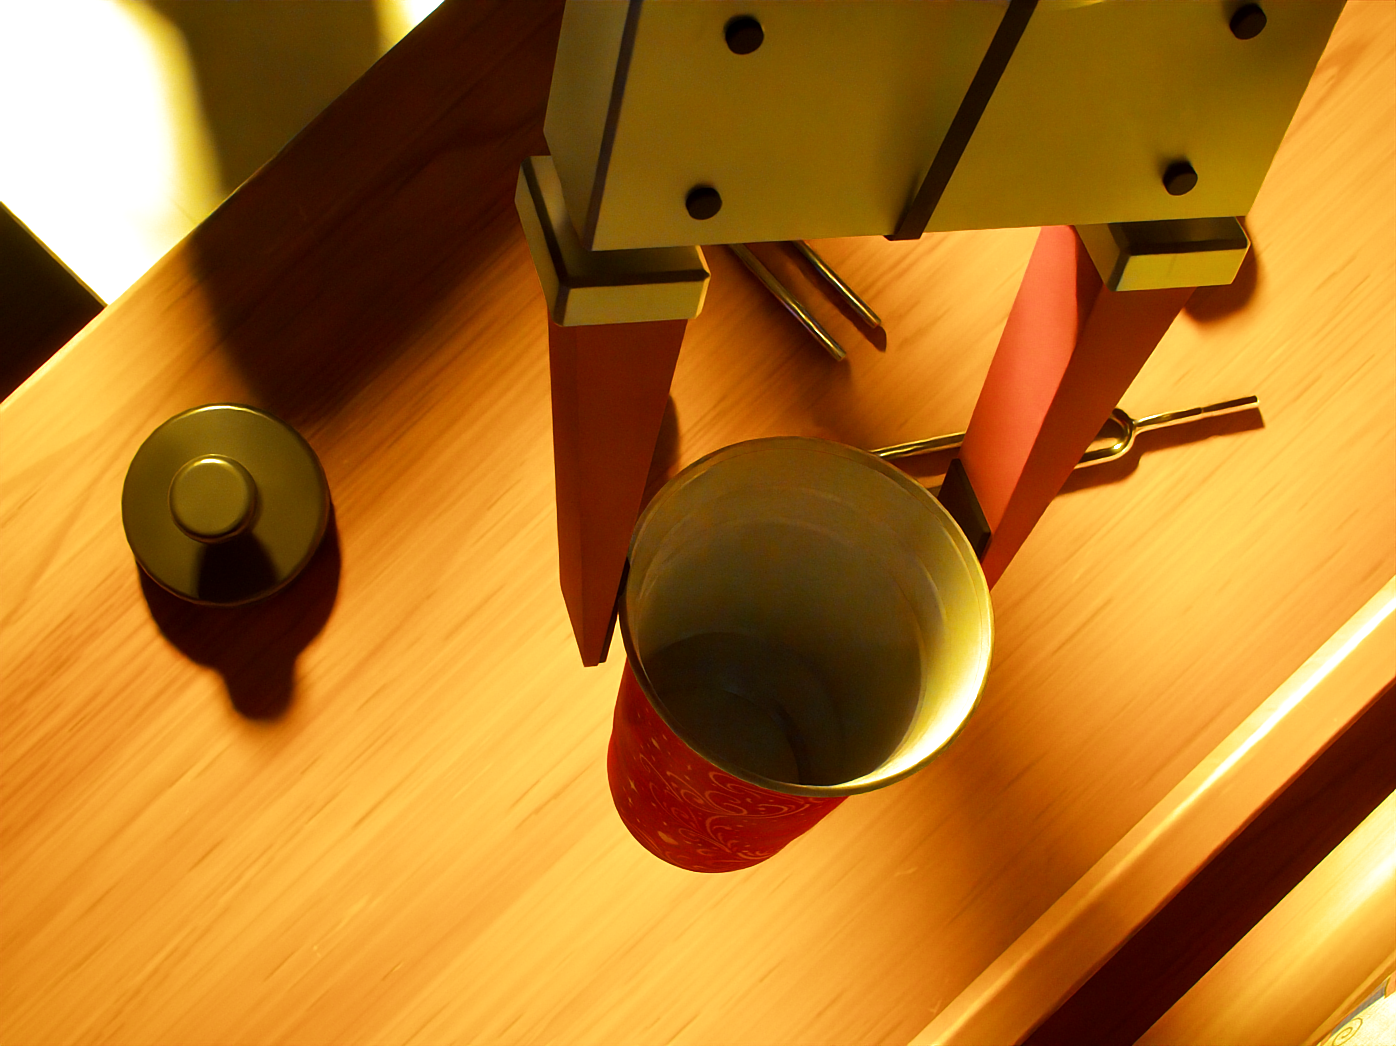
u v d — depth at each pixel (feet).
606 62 1.304
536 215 1.431
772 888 2.392
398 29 2.746
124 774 2.390
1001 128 1.390
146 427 2.416
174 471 2.363
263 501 2.360
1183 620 2.419
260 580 2.361
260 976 2.378
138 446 2.414
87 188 2.727
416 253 2.434
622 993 2.382
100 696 2.395
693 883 2.391
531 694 2.403
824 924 2.390
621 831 2.394
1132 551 2.423
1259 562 2.424
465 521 2.414
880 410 2.429
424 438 2.420
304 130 2.444
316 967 2.379
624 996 2.382
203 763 2.392
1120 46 1.365
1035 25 1.336
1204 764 2.375
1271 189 2.453
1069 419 1.633
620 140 1.320
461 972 2.381
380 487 2.415
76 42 2.739
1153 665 2.415
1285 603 2.422
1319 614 2.421
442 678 2.402
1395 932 2.031
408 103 2.445
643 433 1.529
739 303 2.435
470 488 2.417
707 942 2.387
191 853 2.385
